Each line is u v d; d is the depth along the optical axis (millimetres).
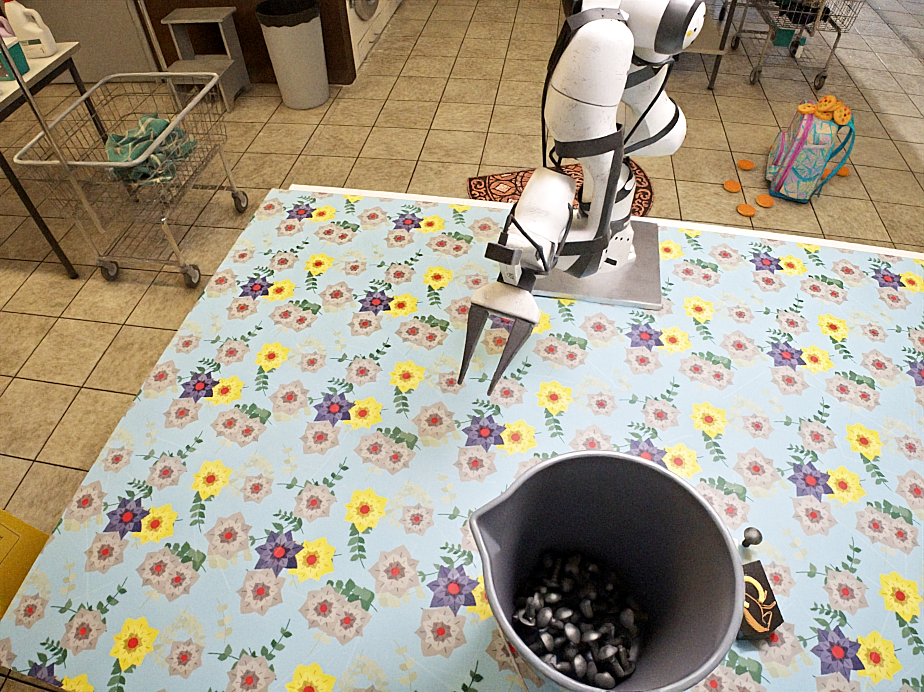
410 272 1426
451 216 1561
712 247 1447
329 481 1073
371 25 3860
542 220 932
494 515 744
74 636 903
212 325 1339
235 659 879
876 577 911
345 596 938
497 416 1150
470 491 1050
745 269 1392
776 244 1448
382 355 1261
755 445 1083
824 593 901
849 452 1062
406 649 882
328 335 1304
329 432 1141
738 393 1161
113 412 2057
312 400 1192
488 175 2887
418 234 1518
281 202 1636
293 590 947
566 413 1148
